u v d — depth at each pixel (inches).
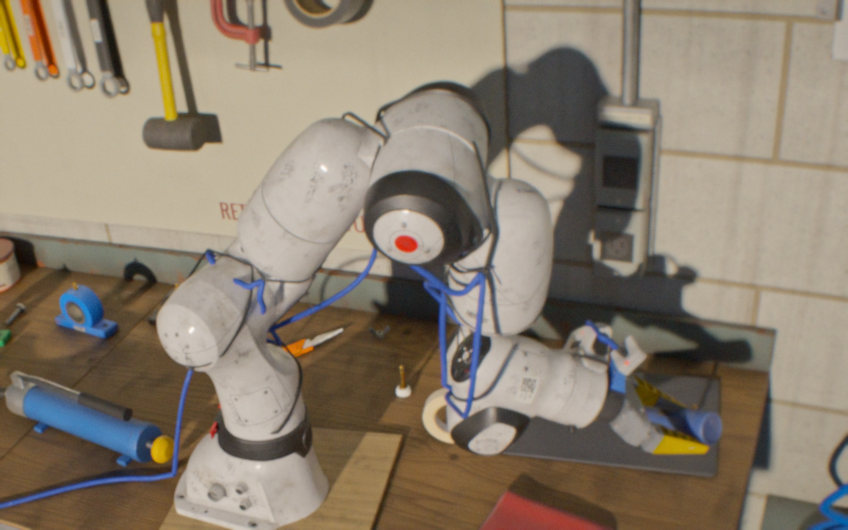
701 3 49.62
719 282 58.56
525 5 54.33
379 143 40.32
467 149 38.96
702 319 60.27
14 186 82.37
